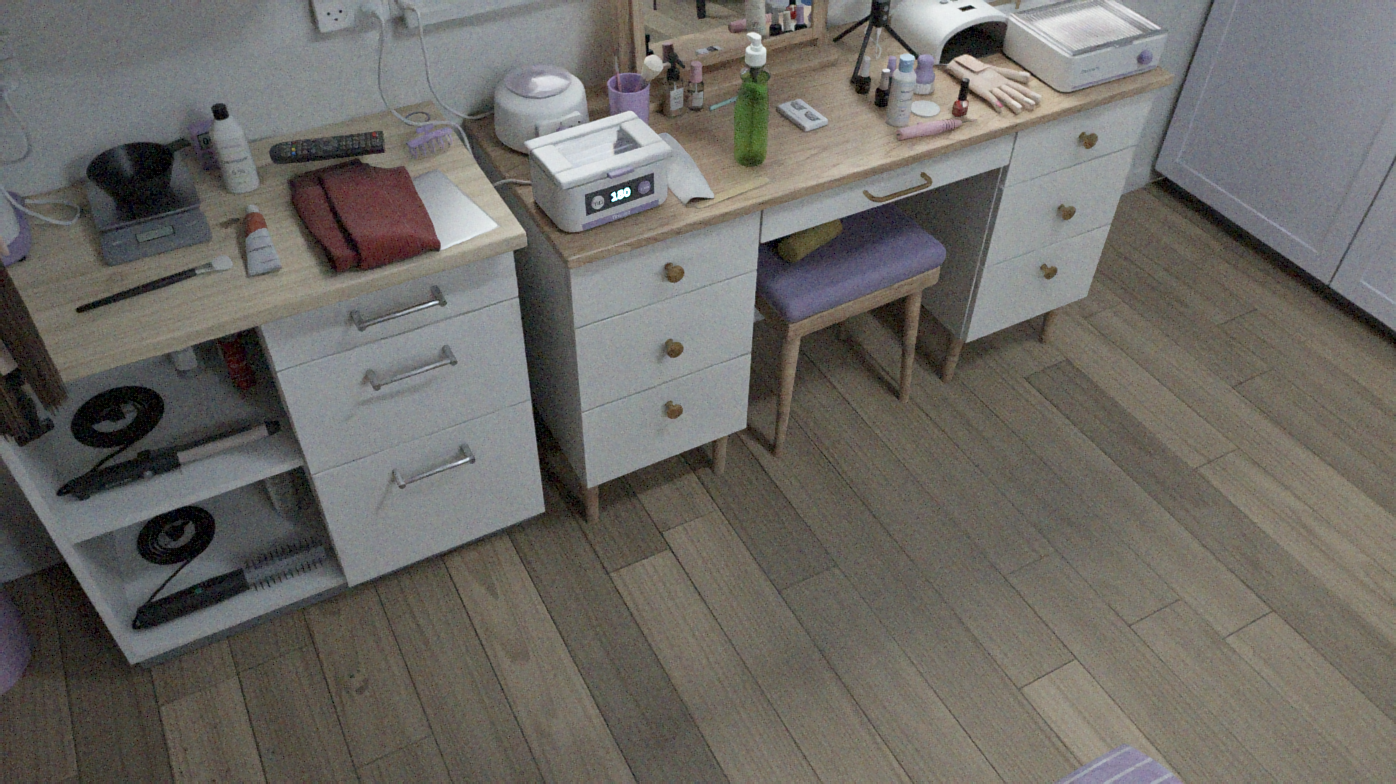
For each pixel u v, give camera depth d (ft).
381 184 5.684
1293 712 6.590
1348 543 7.512
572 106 6.221
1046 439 8.175
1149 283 9.521
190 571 6.870
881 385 8.566
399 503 6.599
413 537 6.847
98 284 5.205
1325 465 8.024
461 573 7.237
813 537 7.489
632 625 6.967
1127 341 8.974
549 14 6.500
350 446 6.129
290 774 6.229
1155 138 10.237
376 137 5.788
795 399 8.443
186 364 6.458
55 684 6.616
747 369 7.042
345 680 6.661
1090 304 9.307
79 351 4.870
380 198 5.580
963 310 7.953
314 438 5.970
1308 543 7.508
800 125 6.577
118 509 5.834
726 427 7.320
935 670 6.763
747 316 6.718
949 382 8.590
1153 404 8.455
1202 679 6.743
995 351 8.873
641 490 7.769
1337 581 7.283
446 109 6.395
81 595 7.075
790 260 7.215
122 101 5.658
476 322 6.004
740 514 7.625
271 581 6.824
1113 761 4.714
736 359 6.926
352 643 6.847
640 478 7.849
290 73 5.983
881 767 6.306
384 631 6.912
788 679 6.705
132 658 6.429
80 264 5.312
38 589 7.104
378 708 6.531
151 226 5.451
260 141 6.117
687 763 6.308
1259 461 8.044
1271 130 9.205
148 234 5.400
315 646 6.829
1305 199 9.130
